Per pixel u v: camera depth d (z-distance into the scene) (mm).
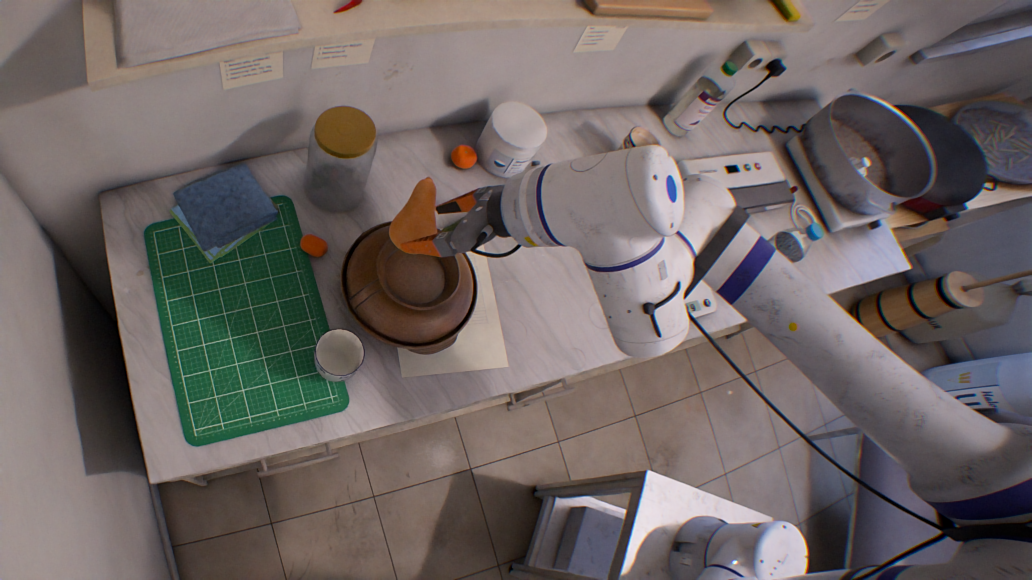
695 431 2001
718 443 1994
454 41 981
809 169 1272
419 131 1246
